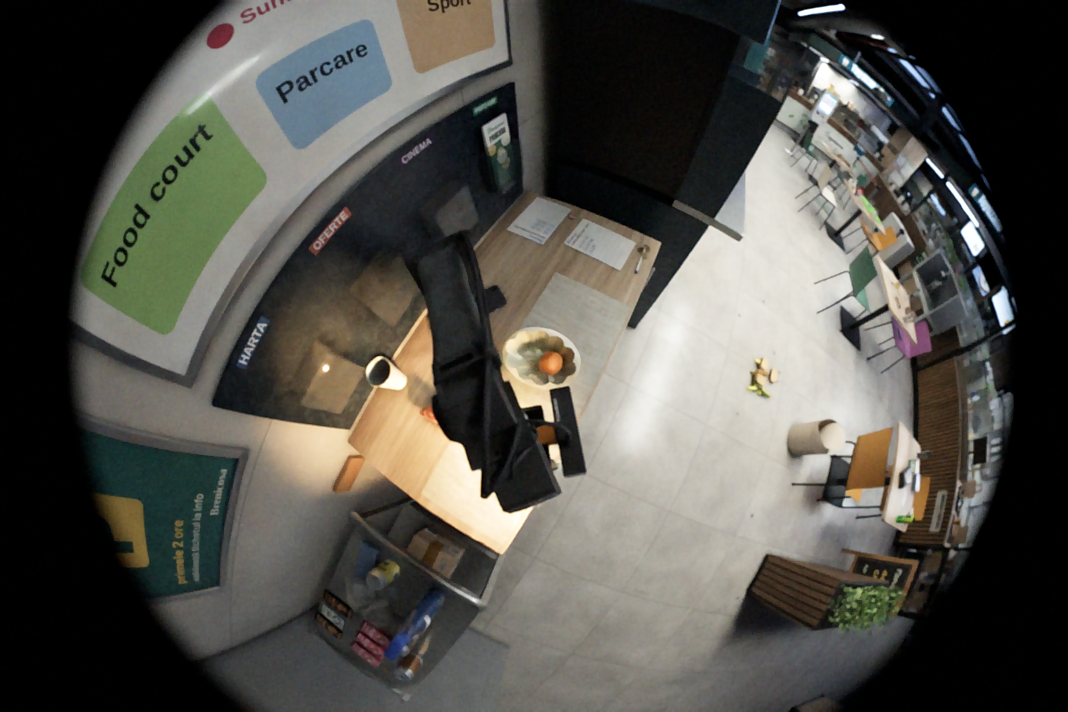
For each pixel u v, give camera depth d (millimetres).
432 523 923
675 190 755
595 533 1315
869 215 1420
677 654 928
